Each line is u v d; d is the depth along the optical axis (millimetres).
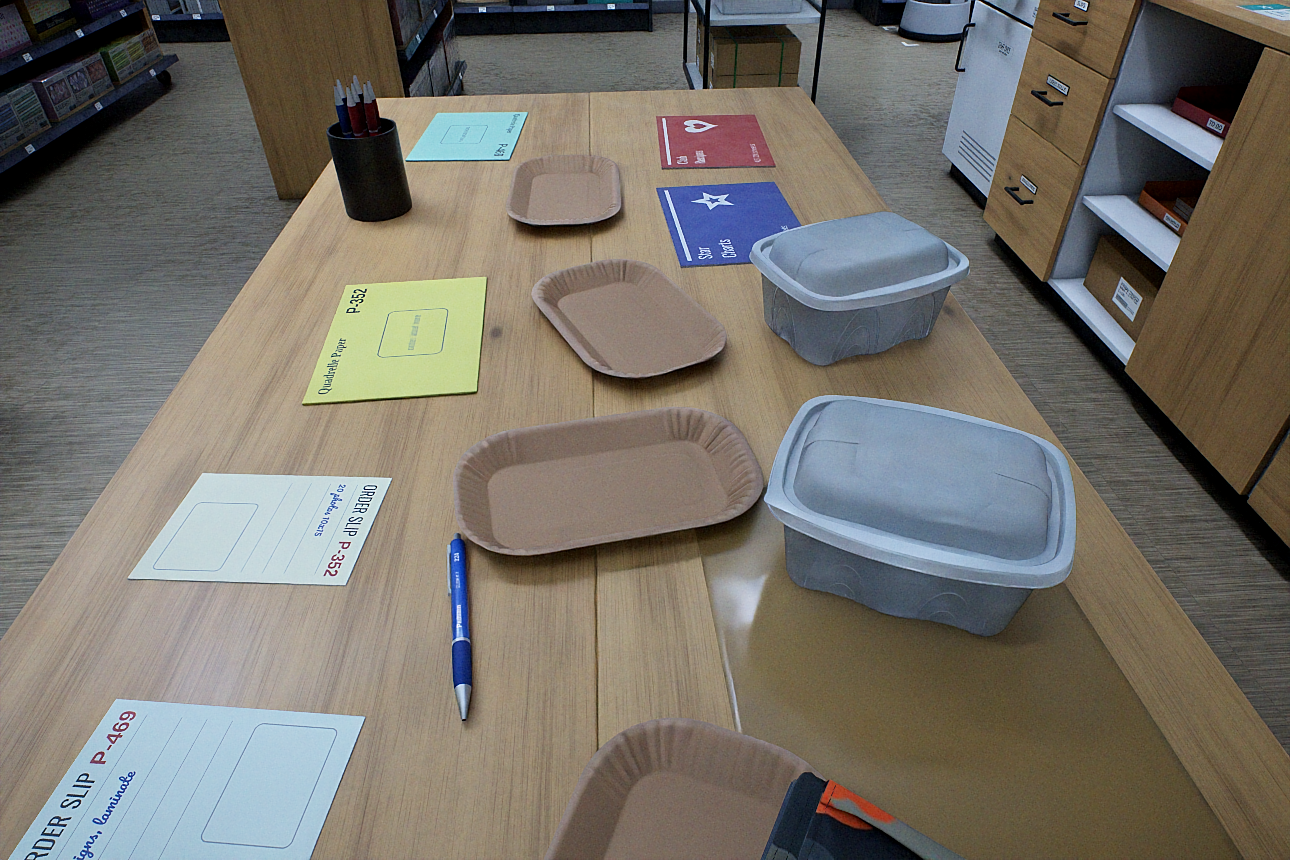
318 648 466
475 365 689
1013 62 2761
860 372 679
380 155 888
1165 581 1659
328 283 813
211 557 521
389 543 531
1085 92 2205
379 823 386
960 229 2983
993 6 3039
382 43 2939
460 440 614
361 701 438
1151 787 396
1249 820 383
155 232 3042
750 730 422
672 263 839
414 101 1289
